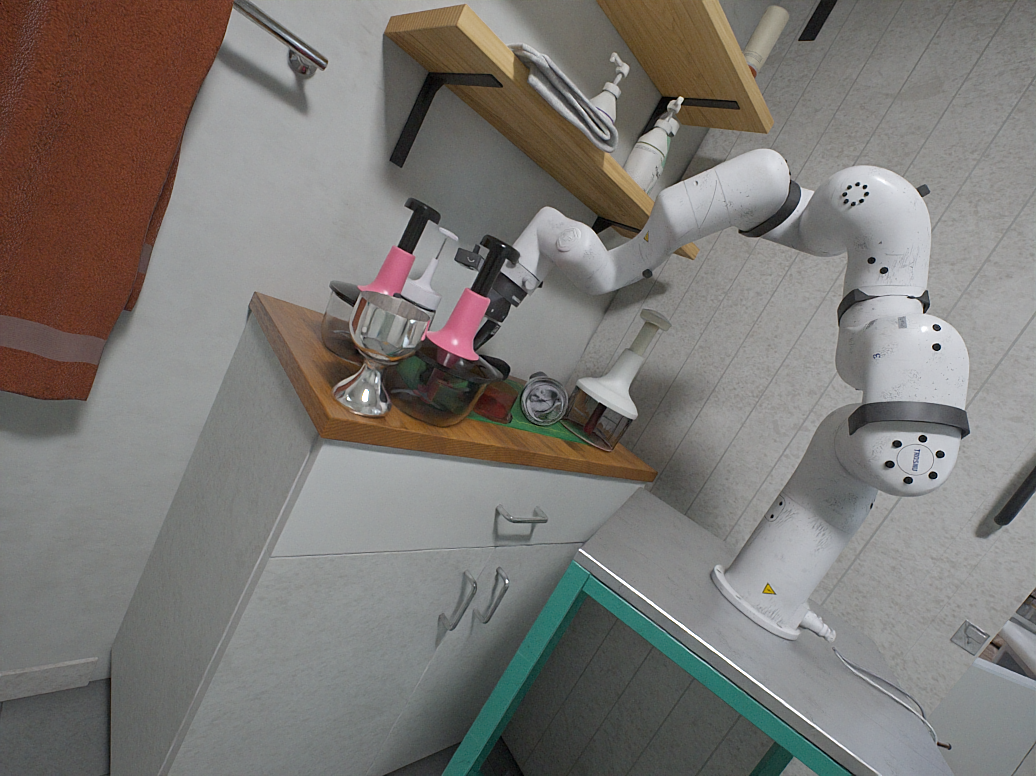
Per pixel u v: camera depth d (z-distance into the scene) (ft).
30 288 1.928
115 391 2.463
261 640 2.009
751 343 3.522
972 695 4.038
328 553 2.009
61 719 2.870
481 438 2.275
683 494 3.613
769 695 1.520
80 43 1.683
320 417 1.741
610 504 3.356
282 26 2.018
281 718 2.313
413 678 2.860
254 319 2.597
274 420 2.094
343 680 2.465
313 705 2.413
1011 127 2.796
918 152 3.081
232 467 2.317
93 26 1.690
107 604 2.949
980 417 2.612
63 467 2.480
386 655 2.589
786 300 3.424
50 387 2.063
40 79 1.645
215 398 2.758
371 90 2.529
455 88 2.672
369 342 1.708
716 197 2.058
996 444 2.547
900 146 3.157
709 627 1.717
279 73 2.270
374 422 1.833
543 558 3.137
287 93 2.323
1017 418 2.516
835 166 3.402
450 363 1.964
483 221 3.288
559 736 3.853
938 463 1.616
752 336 3.529
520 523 2.781
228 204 2.386
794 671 1.735
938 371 1.597
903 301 1.823
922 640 2.571
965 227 2.837
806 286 3.355
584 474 2.958
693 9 2.662
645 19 2.952
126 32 1.748
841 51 3.553
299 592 2.012
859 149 3.321
